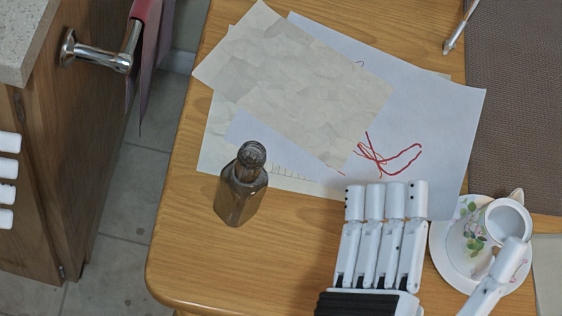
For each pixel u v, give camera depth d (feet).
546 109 3.070
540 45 3.310
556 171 2.866
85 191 3.727
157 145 5.094
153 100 5.326
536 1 3.507
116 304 4.250
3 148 1.538
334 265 2.377
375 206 1.743
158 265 2.211
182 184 2.427
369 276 1.652
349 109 2.813
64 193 3.105
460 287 2.382
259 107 2.711
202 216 2.370
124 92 4.606
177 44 5.321
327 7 3.132
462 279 2.430
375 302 1.546
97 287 4.286
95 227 4.398
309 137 2.684
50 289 4.177
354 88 2.885
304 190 2.538
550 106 3.088
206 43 2.842
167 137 5.159
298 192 2.526
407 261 1.599
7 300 4.035
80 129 3.238
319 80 2.866
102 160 4.185
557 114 3.067
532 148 2.911
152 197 4.821
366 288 1.639
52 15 2.232
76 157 3.264
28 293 4.112
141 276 4.426
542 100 3.099
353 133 2.745
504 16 3.377
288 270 2.323
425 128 2.848
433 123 2.874
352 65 2.957
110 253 4.467
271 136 2.646
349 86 2.885
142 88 3.091
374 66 2.986
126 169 4.902
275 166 2.571
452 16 3.294
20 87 2.048
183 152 2.508
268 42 2.921
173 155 2.493
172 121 5.257
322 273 2.346
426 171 2.717
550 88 3.157
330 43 3.004
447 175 2.711
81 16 2.754
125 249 4.517
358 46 3.033
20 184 2.747
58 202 2.994
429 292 2.392
